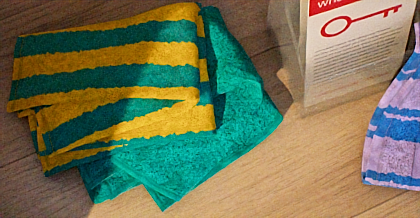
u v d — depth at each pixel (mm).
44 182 757
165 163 741
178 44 740
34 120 759
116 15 811
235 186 754
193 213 746
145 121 727
